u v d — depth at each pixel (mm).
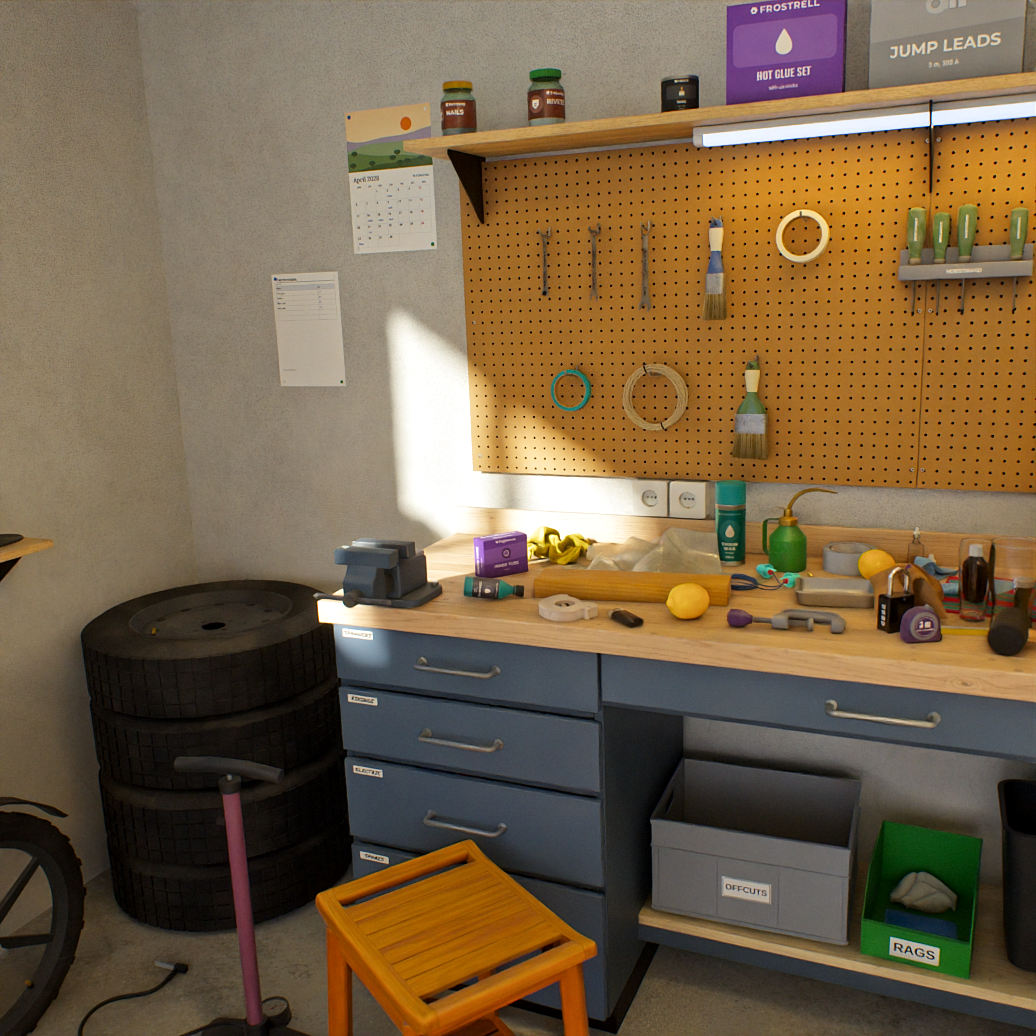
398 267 2593
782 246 2129
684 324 2307
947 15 1851
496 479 2609
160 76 2759
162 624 2616
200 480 3003
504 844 2054
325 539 2866
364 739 2141
